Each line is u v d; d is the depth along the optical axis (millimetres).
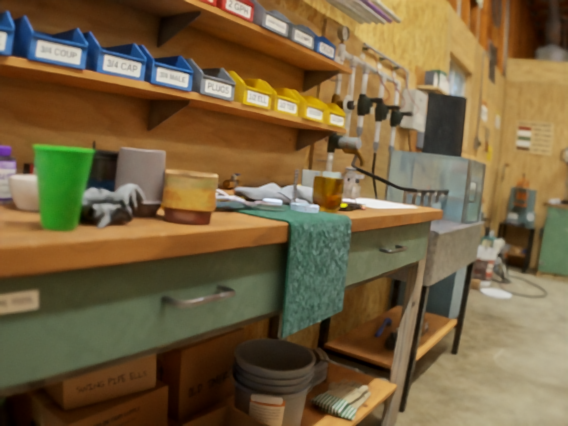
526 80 5871
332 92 2240
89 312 589
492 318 3514
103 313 608
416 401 2089
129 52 1156
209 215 786
